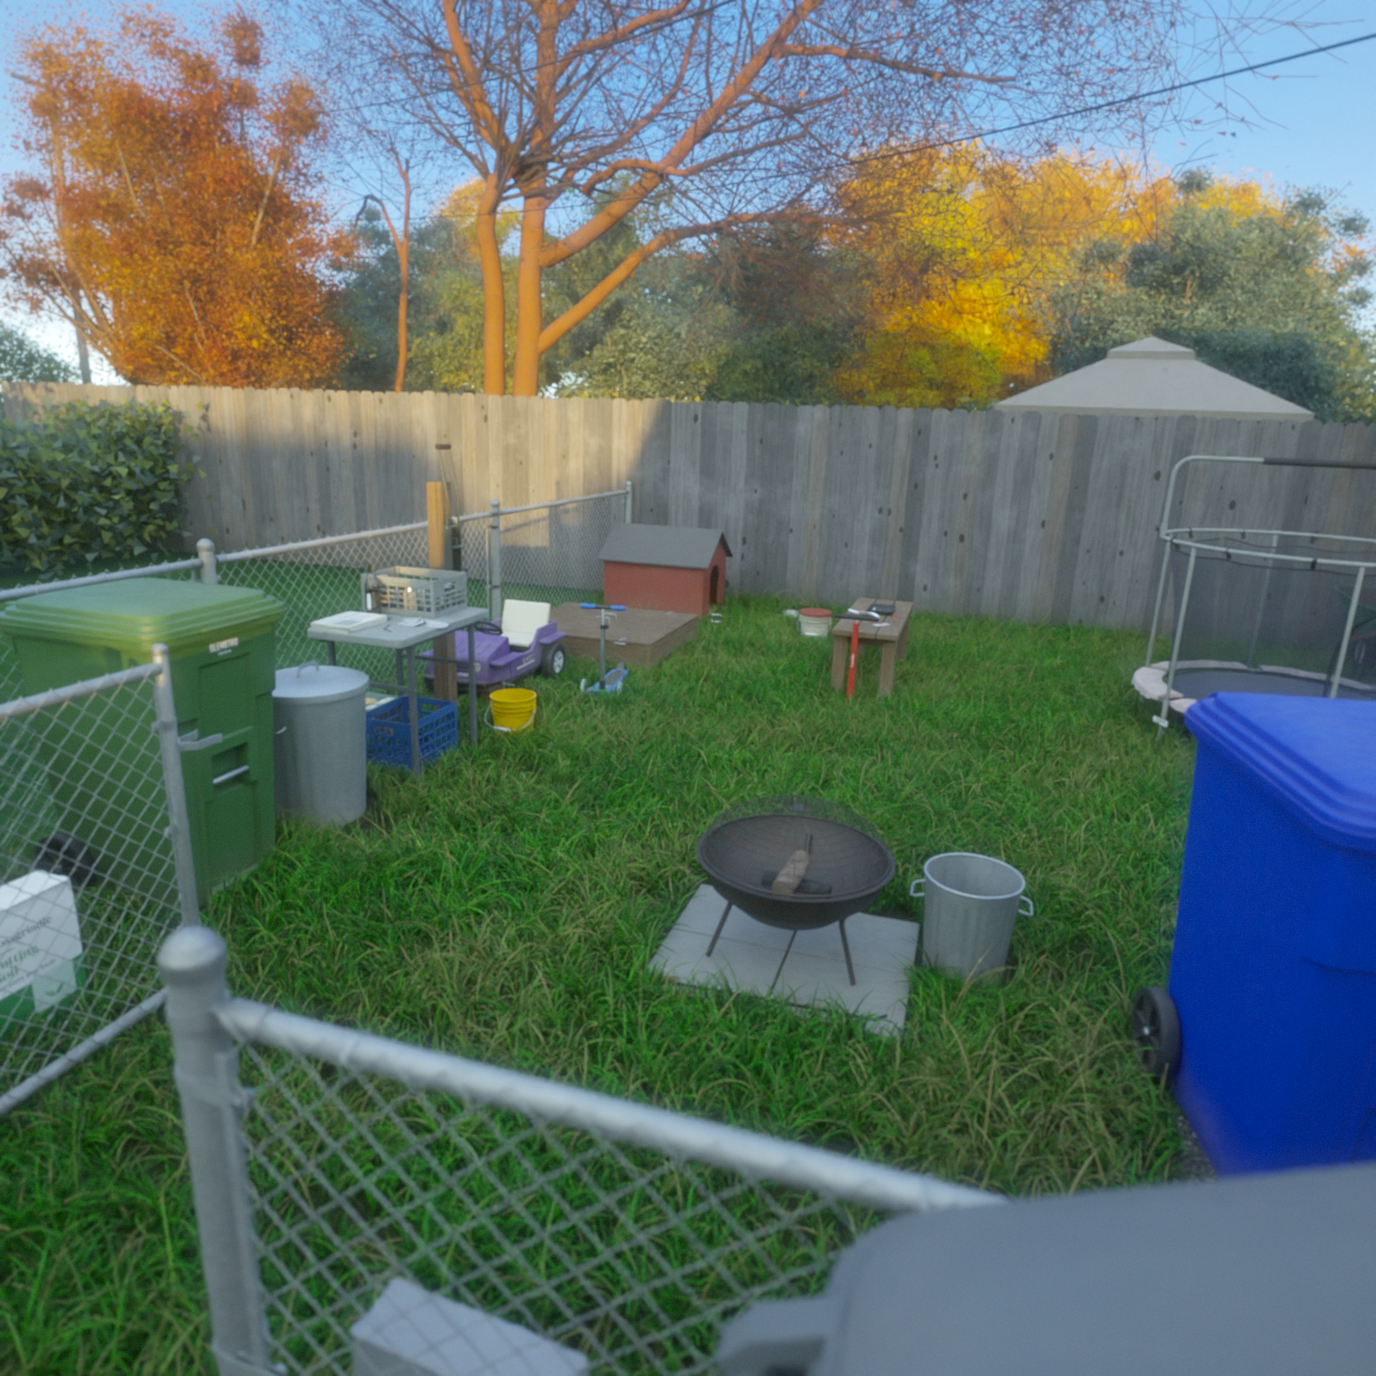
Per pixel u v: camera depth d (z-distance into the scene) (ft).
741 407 27.527
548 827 12.354
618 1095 7.764
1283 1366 1.685
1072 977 9.656
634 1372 5.528
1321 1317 1.742
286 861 11.328
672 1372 5.493
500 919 10.663
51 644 9.860
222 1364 3.933
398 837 11.762
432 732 15.838
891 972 9.840
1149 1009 8.473
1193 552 16.268
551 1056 8.137
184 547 35.040
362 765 13.090
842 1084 7.672
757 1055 8.154
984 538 26.387
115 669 9.681
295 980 9.167
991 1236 2.223
